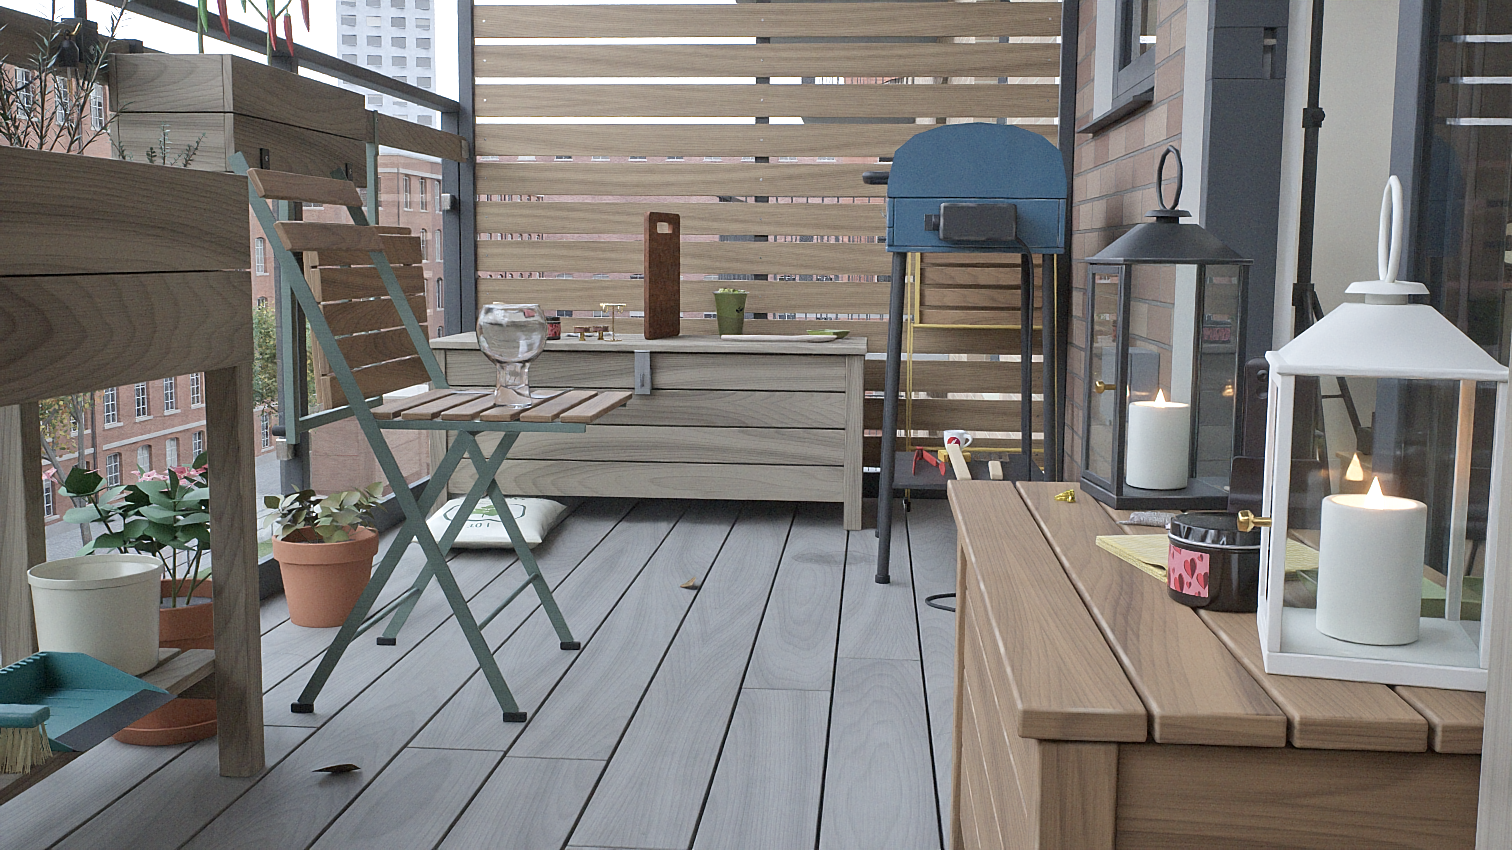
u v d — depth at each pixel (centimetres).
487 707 219.1
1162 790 81.4
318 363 280.8
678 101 401.0
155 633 183.2
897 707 220.9
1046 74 392.1
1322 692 83.1
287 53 287.2
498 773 191.6
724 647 253.5
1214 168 249.2
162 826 173.1
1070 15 388.5
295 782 187.7
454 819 176.2
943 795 185.2
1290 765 80.6
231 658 187.5
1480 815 28.3
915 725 212.5
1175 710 79.6
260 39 274.0
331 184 234.4
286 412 287.4
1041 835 81.4
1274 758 80.6
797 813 178.8
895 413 300.5
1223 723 79.2
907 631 265.3
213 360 175.7
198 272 171.6
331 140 250.5
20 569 188.4
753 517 378.0
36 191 138.1
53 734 156.9
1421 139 155.8
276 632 260.8
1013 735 102.5
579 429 208.6
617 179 404.9
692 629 265.4
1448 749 78.4
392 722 211.8
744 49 397.9
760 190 402.0
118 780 187.8
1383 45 410.4
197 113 212.8
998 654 93.0
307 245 212.7
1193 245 140.8
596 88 402.4
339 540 261.1
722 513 383.4
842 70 396.4
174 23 248.8
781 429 360.8
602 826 174.2
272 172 212.3
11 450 186.6
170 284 164.7
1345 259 418.1
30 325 137.5
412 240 333.7
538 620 270.9
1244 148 248.4
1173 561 104.0
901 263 297.7
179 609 198.4
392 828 173.1
